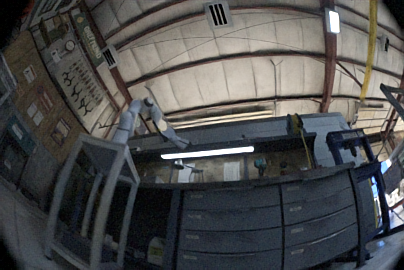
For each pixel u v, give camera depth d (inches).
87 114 127.57
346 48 104.51
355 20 63.09
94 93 136.16
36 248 8.26
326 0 60.63
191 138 99.22
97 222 20.17
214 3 88.62
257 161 50.45
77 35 91.79
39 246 10.10
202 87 197.73
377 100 125.49
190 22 130.21
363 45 83.23
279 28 123.46
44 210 49.94
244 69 170.59
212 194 42.15
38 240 11.98
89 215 33.26
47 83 68.93
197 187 43.53
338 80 146.45
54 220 16.26
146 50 160.38
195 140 86.09
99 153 35.34
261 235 31.32
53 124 83.30
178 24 138.90
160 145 102.94
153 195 57.52
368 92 132.06
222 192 41.76
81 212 82.45
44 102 69.40
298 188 35.60
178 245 35.12
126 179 43.37
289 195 35.40
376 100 126.85
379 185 29.50
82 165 97.68
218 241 33.29
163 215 71.30
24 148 39.52
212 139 94.12
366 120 159.60
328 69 134.47
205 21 133.82
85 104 123.91
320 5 75.58
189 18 127.75
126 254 38.87
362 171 36.62
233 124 97.20
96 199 79.92
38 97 60.80
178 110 230.62
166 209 68.99
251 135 88.29
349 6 50.94
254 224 33.71
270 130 86.70
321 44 119.64
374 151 159.69
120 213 76.60
